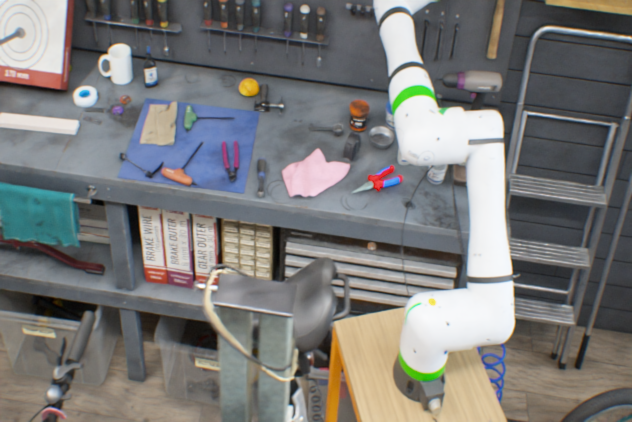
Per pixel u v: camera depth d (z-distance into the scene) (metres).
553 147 2.989
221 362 1.035
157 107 2.806
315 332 1.379
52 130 2.690
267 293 0.982
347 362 2.214
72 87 2.867
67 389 1.793
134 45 2.959
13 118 2.705
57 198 2.561
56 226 2.630
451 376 2.202
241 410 1.087
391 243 2.556
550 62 2.792
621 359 3.389
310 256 2.727
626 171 3.006
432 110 2.040
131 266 2.839
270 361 1.020
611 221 3.149
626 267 3.272
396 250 2.657
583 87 2.829
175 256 2.827
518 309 3.200
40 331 2.998
